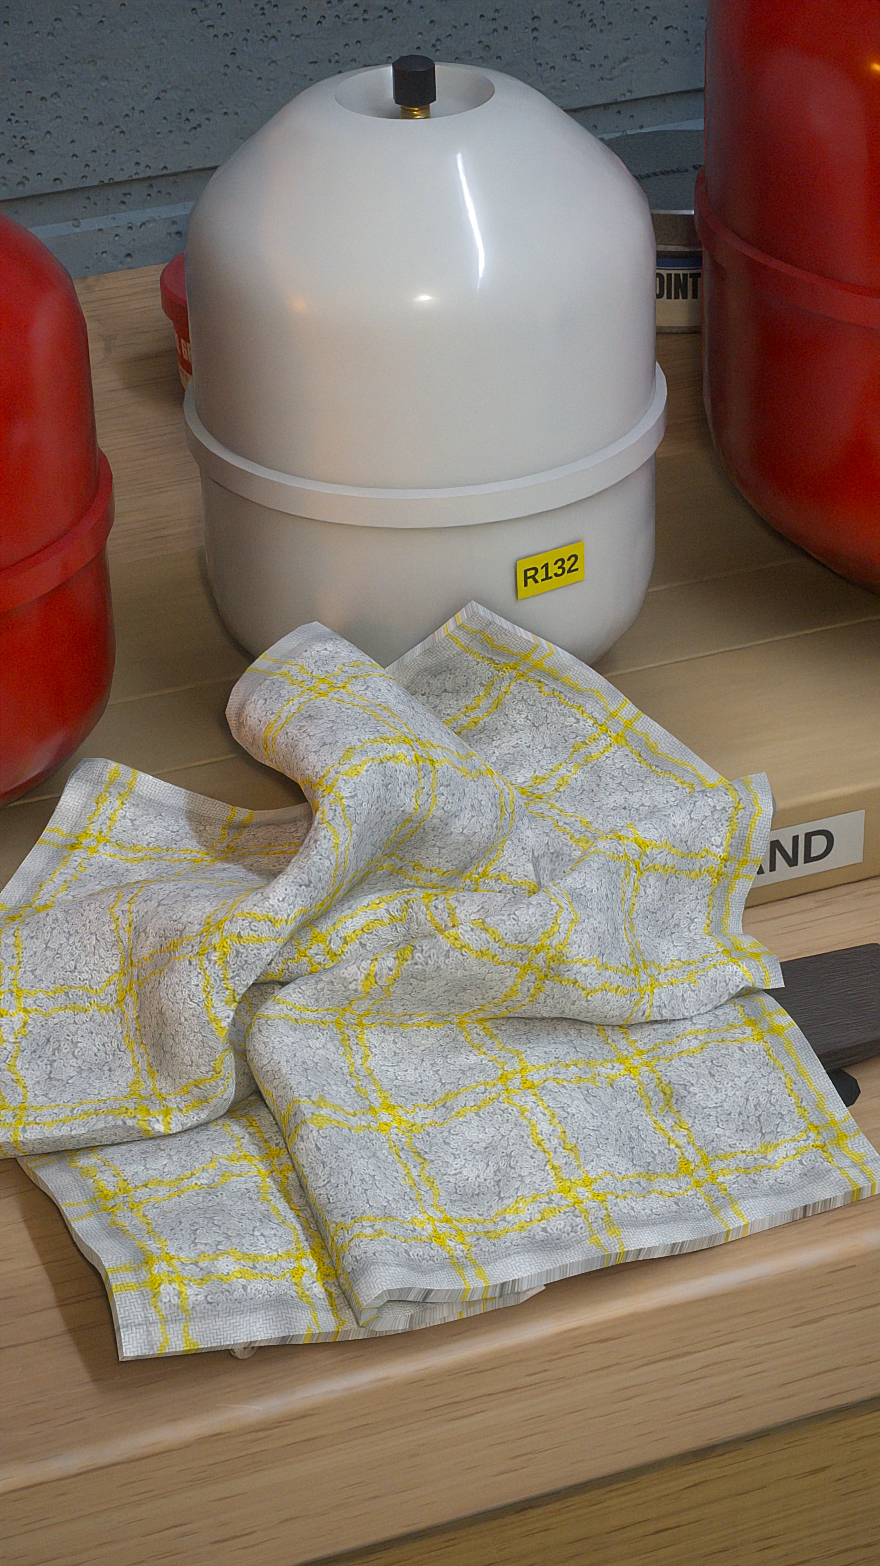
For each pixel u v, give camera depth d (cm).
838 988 81.4
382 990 75.9
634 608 87.7
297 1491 72.2
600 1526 84.4
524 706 85.6
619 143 121.5
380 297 79.7
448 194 80.2
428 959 75.4
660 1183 75.4
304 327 80.5
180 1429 70.4
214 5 122.6
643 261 83.1
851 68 82.4
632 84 130.3
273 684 81.3
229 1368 71.8
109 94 122.7
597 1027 79.0
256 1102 78.4
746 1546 86.8
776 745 87.7
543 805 84.4
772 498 90.5
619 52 129.5
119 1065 77.5
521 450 82.0
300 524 83.5
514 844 81.6
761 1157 76.4
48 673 81.3
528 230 80.4
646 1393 74.7
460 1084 76.2
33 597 79.6
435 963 75.4
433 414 81.0
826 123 83.6
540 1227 73.5
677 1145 76.4
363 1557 81.9
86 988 78.5
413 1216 73.0
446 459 81.6
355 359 80.4
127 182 125.1
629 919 79.2
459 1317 72.9
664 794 84.6
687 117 132.4
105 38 121.7
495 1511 82.8
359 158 80.6
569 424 82.4
